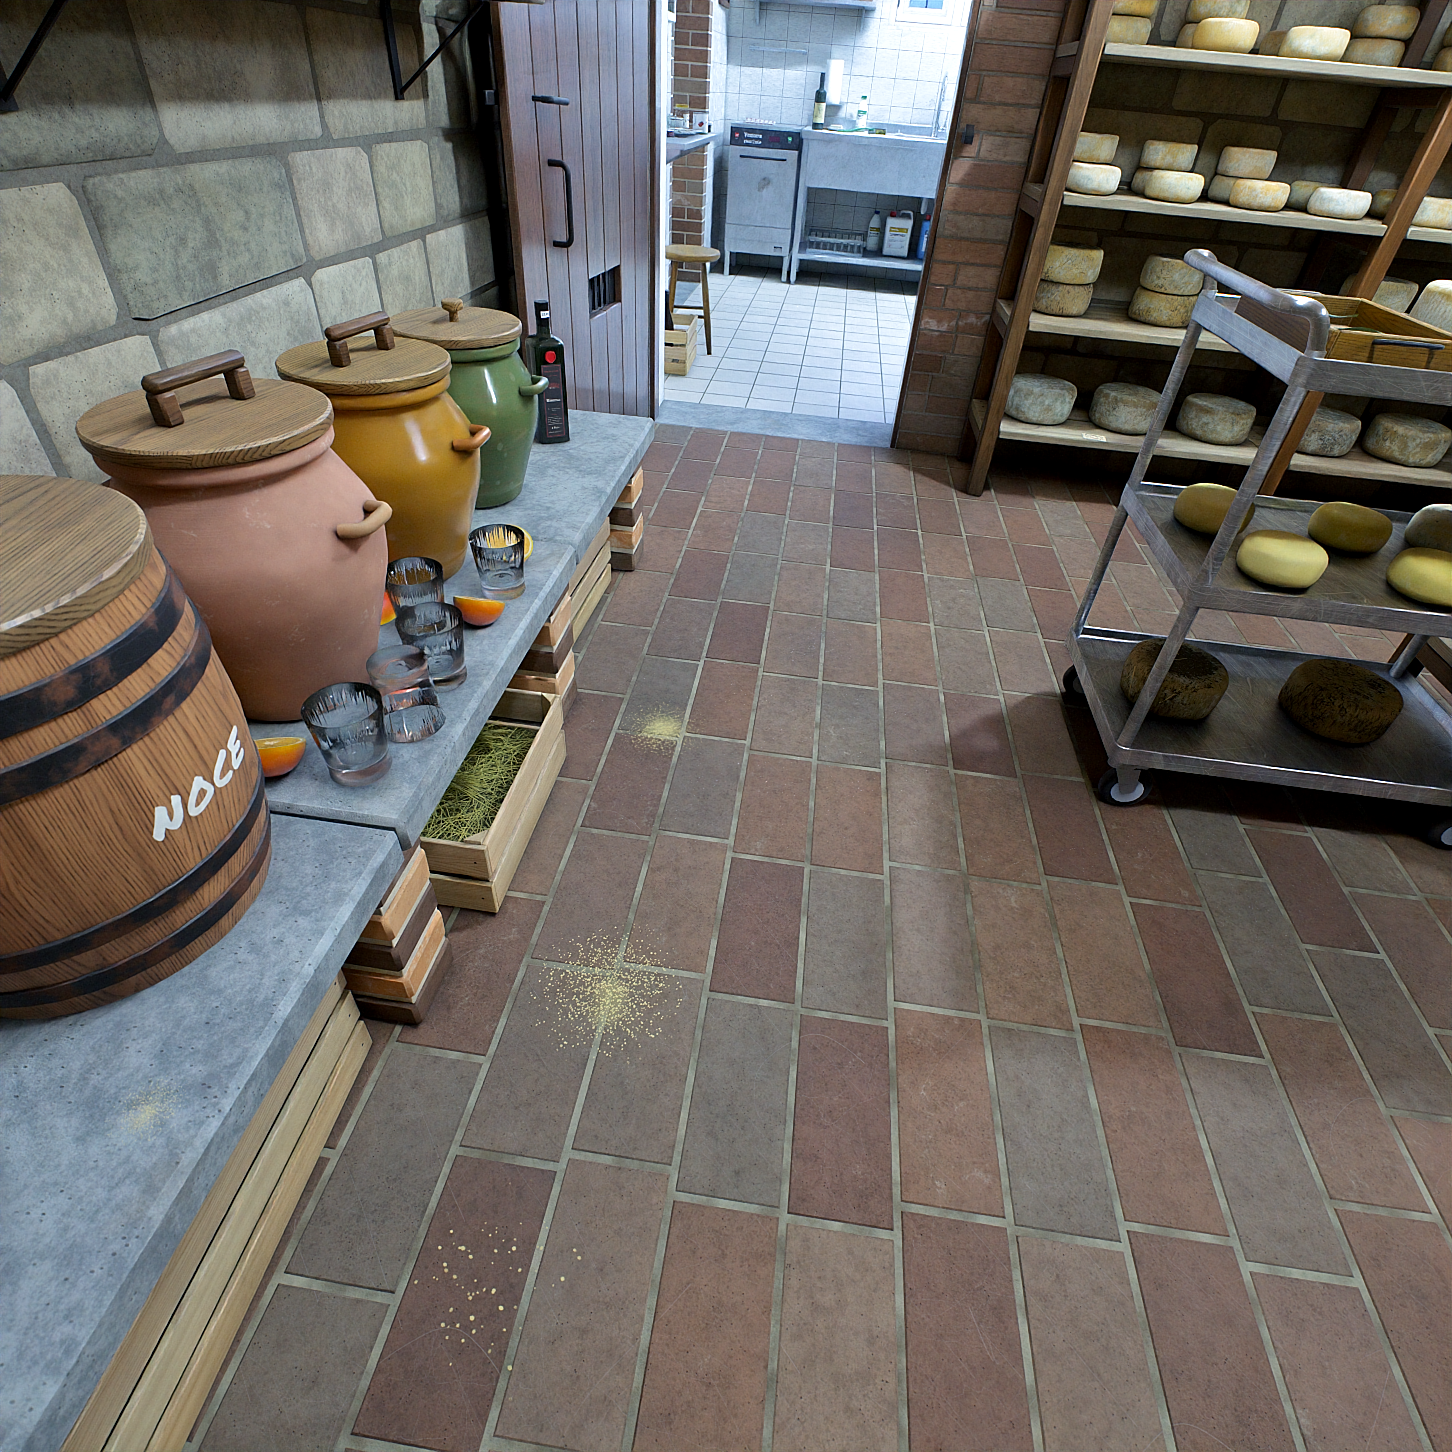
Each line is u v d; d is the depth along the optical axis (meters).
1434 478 2.607
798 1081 1.132
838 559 2.390
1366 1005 1.288
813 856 1.464
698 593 2.180
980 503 2.791
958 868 1.464
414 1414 0.825
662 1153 1.044
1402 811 1.665
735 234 5.544
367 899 0.878
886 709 1.826
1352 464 2.659
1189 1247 0.995
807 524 2.566
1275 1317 0.941
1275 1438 0.853
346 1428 0.814
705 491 2.722
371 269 1.579
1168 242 2.622
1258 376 2.791
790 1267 0.952
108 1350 0.573
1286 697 1.640
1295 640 2.193
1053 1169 1.059
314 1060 0.971
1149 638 1.832
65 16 0.903
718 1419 0.838
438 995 1.199
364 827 0.936
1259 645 2.161
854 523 2.594
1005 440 3.085
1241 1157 1.086
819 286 5.639
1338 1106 1.151
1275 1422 0.864
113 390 1.034
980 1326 0.917
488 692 1.163
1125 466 3.087
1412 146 2.391
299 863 0.881
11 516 0.651
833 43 5.220
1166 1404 0.872
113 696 0.611
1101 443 2.672
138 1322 0.706
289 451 0.869
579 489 1.707
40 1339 0.544
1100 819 1.591
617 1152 1.041
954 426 3.078
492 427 1.465
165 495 0.840
